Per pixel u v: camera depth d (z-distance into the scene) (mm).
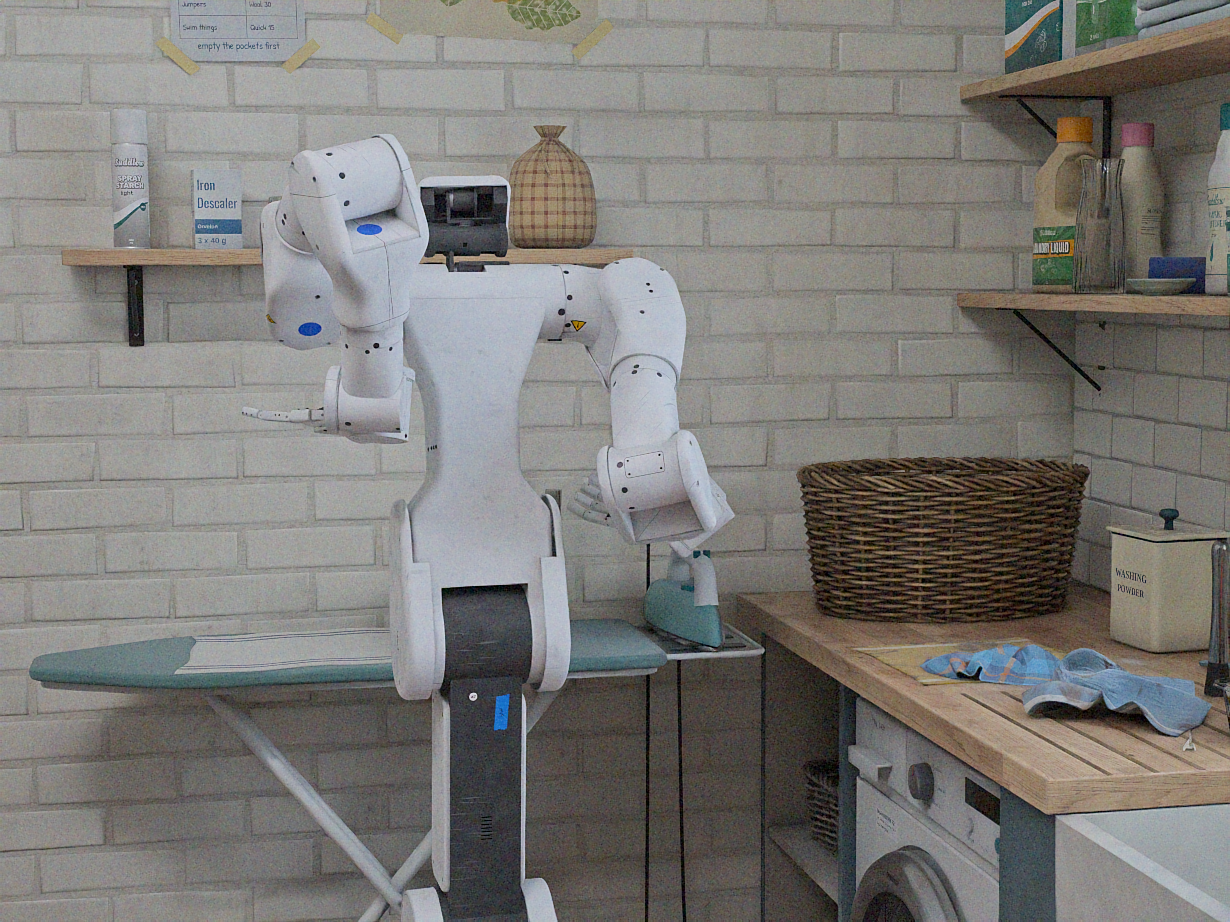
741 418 3309
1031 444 3421
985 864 2441
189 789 3176
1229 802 2137
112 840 3161
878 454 3367
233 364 3129
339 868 3238
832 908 3401
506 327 2556
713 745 3352
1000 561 3026
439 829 2602
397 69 3138
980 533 3010
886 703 2589
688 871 3365
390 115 3144
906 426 3373
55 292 3062
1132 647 2828
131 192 2960
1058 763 2157
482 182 2580
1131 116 3202
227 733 3179
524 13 3167
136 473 3111
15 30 3013
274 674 2807
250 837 3206
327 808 3035
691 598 3054
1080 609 3153
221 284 3112
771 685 3340
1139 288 2776
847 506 3031
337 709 3214
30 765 3123
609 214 3229
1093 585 3363
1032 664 2644
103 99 3048
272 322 2446
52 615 3104
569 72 3194
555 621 2537
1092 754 2197
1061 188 3121
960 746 2332
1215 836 2136
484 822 2577
